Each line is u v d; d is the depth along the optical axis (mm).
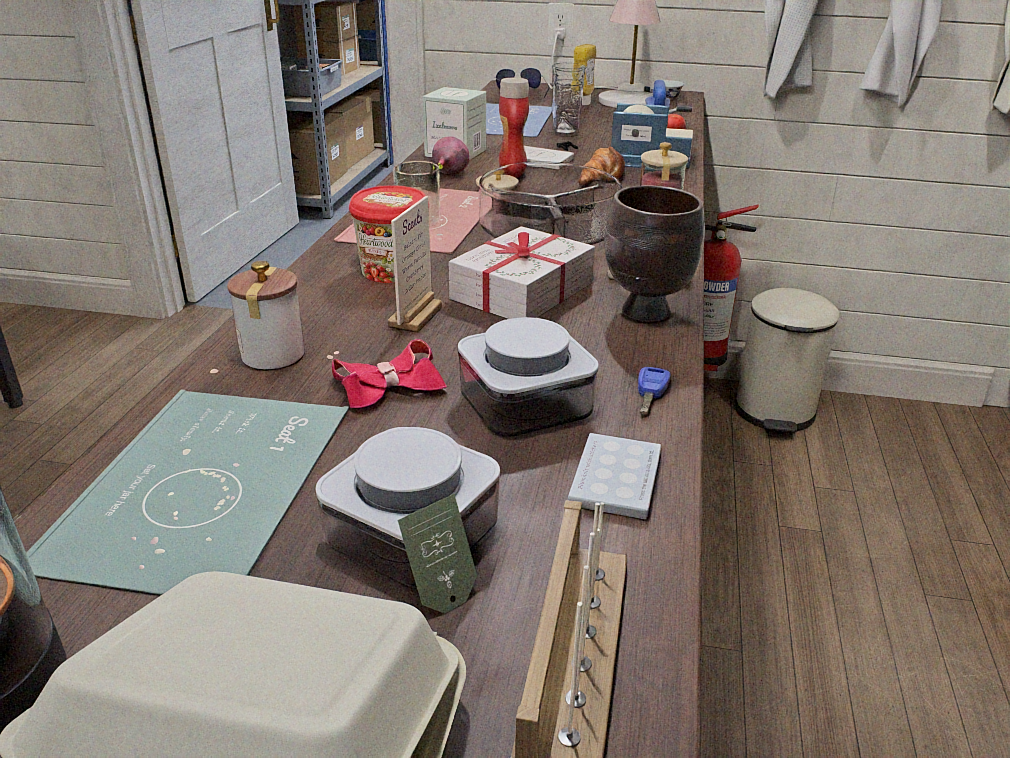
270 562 725
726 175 2499
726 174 2497
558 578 627
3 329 3075
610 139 1928
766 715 1681
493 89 2376
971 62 2219
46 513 776
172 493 798
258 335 982
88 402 2653
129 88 2782
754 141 2434
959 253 2476
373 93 4971
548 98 2286
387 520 684
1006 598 1962
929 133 2329
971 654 1817
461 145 1648
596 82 2439
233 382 983
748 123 2412
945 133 2320
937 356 2649
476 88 2515
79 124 2837
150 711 430
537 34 2404
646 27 2338
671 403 954
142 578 702
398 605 568
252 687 451
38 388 2722
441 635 658
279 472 830
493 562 729
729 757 1598
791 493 2299
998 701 1710
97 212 2996
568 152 1780
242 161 3464
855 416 2636
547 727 573
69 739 431
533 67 2453
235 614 531
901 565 2058
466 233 1392
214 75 3198
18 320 3138
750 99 2379
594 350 1060
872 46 2249
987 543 2129
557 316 1141
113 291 3144
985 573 2035
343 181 4292
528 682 545
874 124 2346
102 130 2812
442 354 1046
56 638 608
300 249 3765
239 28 3307
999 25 2166
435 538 670
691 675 627
